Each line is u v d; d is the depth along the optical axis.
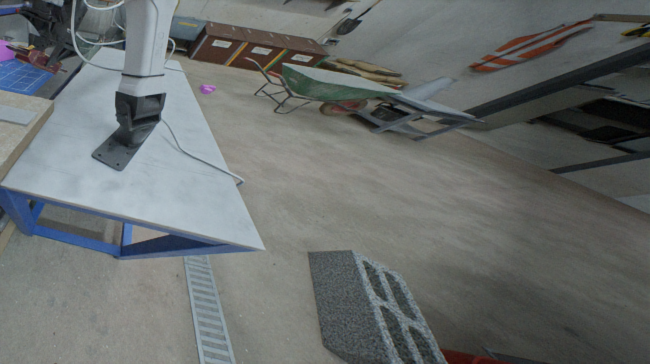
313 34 3.514
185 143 0.425
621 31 1.838
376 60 3.514
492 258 1.009
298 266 0.840
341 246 0.946
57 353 0.552
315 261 0.843
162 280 0.730
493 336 0.730
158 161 0.366
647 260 1.146
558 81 2.026
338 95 1.893
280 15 3.383
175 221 0.271
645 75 2.984
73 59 0.835
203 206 0.298
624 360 0.726
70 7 0.428
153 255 0.492
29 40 0.466
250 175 1.271
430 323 0.736
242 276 0.778
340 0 3.015
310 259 0.865
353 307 0.649
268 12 3.381
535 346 0.723
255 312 0.690
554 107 2.295
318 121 2.138
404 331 0.576
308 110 2.367
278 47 3.210
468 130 2.580
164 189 0.314
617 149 2.794
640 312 0.884
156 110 0.329
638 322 0.846
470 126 2.668
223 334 0.629
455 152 1.979
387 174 1.496
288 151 1.566
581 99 2.182
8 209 0.416
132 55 0.289
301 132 1.868
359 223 1.075
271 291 0.750
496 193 1.490
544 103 2.281
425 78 2.894
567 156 2.313
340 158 1.588
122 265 0.752
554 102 2.254
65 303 0.640
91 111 0.480
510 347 0.710
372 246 0.969
